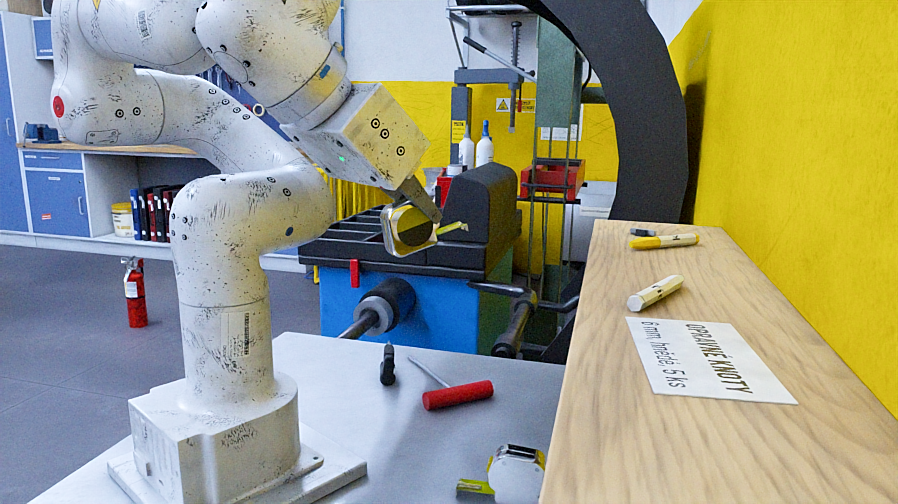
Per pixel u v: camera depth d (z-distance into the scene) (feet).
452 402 2.489
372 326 5.378
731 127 2.534
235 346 1.780
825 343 1.266
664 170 3.404
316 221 1.980
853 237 1.186
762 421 0.937
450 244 5.568
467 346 5.846
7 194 17.545
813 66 1.513
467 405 2.518
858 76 1.220
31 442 7.575
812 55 1.526
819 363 1.162
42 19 16.918
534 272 16.086
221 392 1.799
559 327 9.921
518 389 2.672
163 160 18.214
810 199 1.463
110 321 11.903
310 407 2.473
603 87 3.390
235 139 2.151
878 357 1.036
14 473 6.923
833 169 1.324
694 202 3.466
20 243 17.976
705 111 3.309
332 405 2.494
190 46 1.641
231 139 2.158
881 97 1.104
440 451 2.174
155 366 9.906
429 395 2.453
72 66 1.888
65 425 8.007
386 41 15.733
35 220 17.482
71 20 1.800
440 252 5.600
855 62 1.240
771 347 1.239
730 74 2.645
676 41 5.358
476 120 15.592
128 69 1.987
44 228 17.459
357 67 16.084
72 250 17.513
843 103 1.292
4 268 15.520
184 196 1.690
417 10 15.356
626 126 3.405
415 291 5.858
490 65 15.199
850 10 1.286
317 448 2.085
